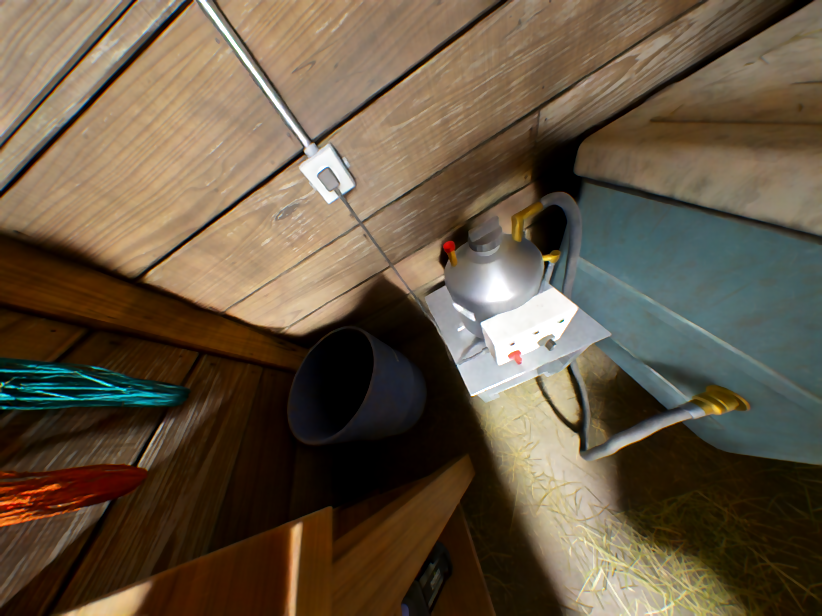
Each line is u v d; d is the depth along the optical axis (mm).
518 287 354
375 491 795
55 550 288
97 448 354
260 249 526
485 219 679
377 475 853
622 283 445
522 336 367
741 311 291
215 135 354
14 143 300
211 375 557
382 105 390
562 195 336
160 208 404
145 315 482
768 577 420
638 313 448
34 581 268
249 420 589
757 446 363
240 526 464
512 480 667
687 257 317
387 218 569
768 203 221
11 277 351
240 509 478
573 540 549
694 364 391
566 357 632
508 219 711
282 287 637
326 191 432
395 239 630
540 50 400
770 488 472
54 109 289
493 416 792
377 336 1043
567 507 586
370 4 302
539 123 503
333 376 871
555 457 654
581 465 620
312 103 360
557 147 565
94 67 274
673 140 276
